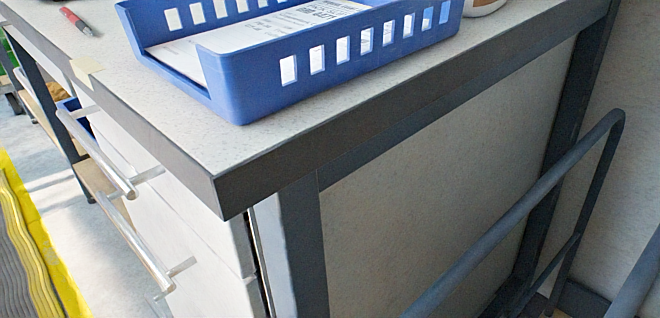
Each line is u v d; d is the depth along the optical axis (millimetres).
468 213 689
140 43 344
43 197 1684
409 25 381
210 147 250
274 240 335
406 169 491
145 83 332
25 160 1915
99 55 389
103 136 604
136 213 671
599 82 779
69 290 1294
